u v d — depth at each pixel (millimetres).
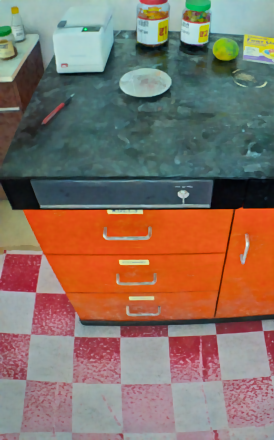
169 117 911
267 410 1329
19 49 1256
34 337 1306
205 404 1302
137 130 860
